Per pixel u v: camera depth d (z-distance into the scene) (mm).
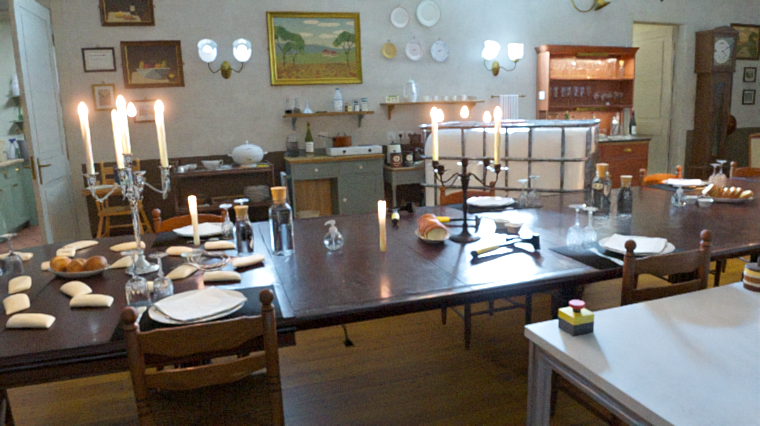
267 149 4961
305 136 5051
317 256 2029
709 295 1585
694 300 1551
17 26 3429
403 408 2306
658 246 1895
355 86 5115
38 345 1283
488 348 2856
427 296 1556
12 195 6138
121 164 1922
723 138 6448
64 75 4296
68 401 2415
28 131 3554
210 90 4705
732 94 6697
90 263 1840
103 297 1571
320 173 4754
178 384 1268
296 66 4896
